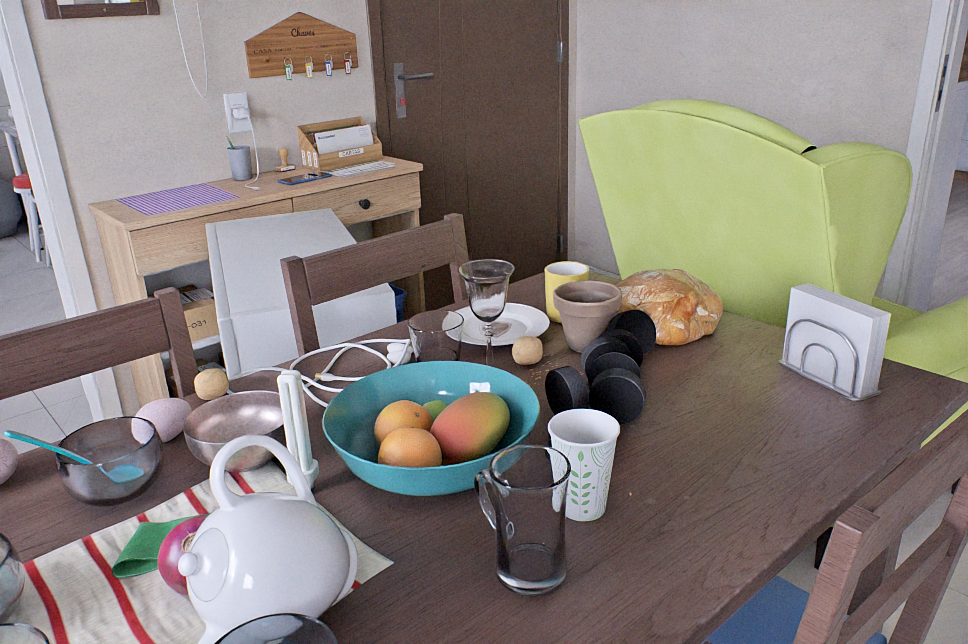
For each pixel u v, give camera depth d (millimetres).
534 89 3308
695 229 1723
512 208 3411
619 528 872
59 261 2291
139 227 2057
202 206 2171
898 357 1667
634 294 1328
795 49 2682
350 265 1444
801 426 1058
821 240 1419
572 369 1073
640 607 760
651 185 1773
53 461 1045
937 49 2347
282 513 697
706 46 2933
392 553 847
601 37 3289
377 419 990
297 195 2338
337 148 2611
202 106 2405
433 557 838
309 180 2420
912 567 899
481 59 3077
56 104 2142
